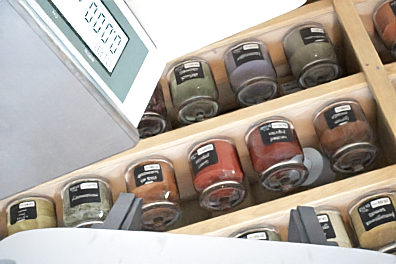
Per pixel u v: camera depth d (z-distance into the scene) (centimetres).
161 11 72.3
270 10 75.5
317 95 159.1
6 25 51.9
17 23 52.0
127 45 66.3
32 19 52.3
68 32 58.7
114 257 13.5
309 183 170.4
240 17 75.4
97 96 60.8
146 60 69.8
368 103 165.0
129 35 66.4
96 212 162.3
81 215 161.7
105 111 62.5
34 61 55.6
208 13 74.0
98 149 67.0
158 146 162.1
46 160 66.8
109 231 15.1
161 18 73.2
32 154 65.5
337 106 158.7
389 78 158.5
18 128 62.0
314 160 171.2
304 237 19.4
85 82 59.0
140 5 71.1
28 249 13.9
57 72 57.1
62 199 172.3
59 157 66.8
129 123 66.2
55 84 58.3
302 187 180.2
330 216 144.8
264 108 160.6
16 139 63.2
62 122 62.6
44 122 62.0
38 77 57.2
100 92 61.2
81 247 14.0
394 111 148.9
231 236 149.3
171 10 72.5
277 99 161.2
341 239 141.9
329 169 172.9
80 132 64.3
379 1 175.4
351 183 144.5
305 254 14.4
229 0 73.0
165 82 184.2
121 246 14.2
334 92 158.7
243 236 145.2
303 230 20.0
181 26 74.7
